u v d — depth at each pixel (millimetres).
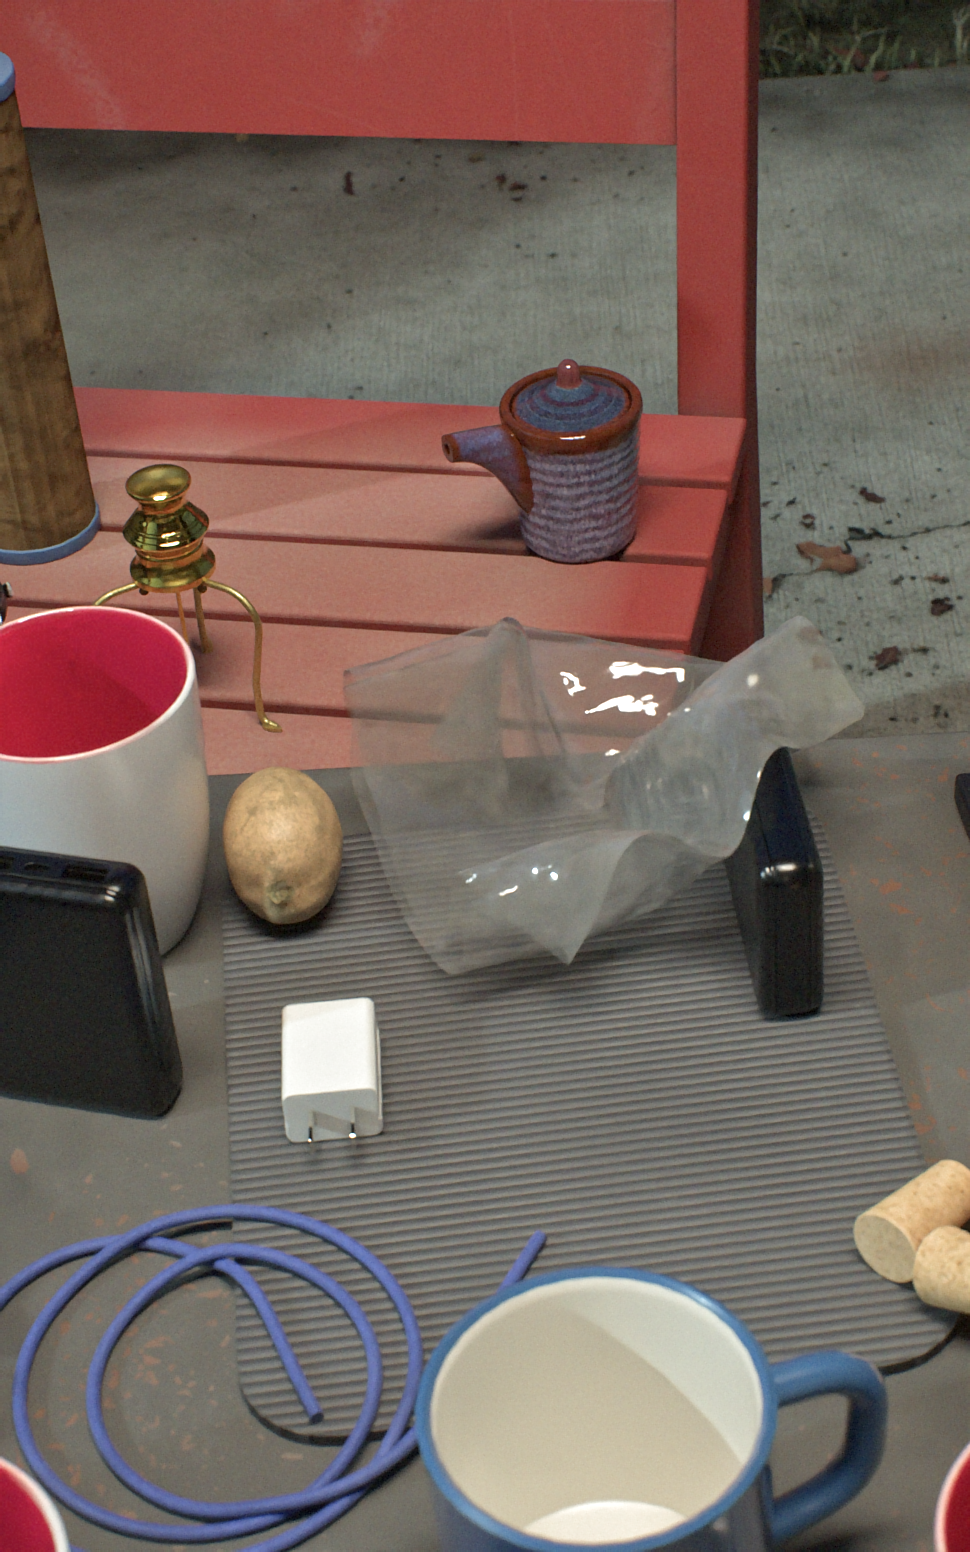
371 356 2402
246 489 1426
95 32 1444
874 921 927
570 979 908
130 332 2465
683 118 1385
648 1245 817
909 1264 789
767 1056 874
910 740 1000
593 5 1381
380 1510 756
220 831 988
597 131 1411
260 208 2634
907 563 2101
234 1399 789
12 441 1342
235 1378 795
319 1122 854
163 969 859
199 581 1227
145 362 2422
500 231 2563
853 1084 862
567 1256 816
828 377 2320
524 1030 891
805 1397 682
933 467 2202
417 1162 849
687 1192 832
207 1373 797
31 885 829
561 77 1402
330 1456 771
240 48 1431
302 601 1344
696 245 1414
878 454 2222
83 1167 864
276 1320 799
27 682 930
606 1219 826
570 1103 864
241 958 928
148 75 1448
